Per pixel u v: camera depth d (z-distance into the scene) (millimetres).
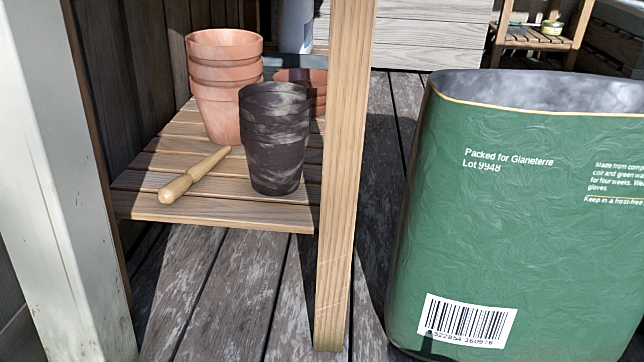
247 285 1004
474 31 2202
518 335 771
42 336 679
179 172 944
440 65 2294
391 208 1294
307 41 1613
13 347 712
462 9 2158
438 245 722
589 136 603
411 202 740
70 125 569
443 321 777
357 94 607
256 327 904
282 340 880
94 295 658
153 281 1002
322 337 840
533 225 669
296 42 1570
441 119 642
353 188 679
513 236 680
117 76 968
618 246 677
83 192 609
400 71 2443
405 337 829
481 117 611
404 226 772
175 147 1029
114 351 733
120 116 994
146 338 870
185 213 809
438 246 722
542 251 687
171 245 1111
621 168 619
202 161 922
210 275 1026
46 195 550
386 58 2298
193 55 934
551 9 2623
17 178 541
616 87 731
